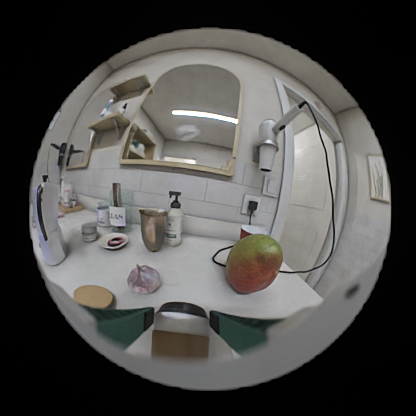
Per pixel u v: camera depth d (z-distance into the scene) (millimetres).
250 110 340
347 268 308
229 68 262
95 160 318
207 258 264
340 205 534
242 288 132
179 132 324
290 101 406
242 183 399
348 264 315
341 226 515
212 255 283
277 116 348
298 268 894
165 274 175
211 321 70
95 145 299
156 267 187
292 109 143
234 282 142
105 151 319
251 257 130
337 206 569
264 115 347
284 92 295
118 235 234
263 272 117
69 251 83
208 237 409
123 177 357
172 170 372
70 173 288
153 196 383
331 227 627
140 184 370
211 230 406
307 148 888
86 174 322
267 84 295
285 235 1227
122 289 103
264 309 113
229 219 420
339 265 429
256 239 142
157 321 55
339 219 535
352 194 401
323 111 318
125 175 356
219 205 407
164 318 58
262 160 309
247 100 327
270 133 261
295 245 1034
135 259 187
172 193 249
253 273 122
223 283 180
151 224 205
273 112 343
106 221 265
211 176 386
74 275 54
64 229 117
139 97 277
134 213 372
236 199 408
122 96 249
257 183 403
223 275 204
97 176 337
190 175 380
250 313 109
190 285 162
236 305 127
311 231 852
